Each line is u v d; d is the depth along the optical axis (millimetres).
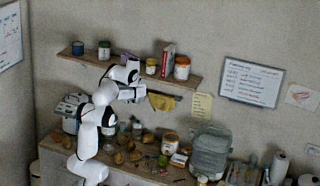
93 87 3364
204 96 3062
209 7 2761
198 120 3171
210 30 2828
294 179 2903
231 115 3058
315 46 2644
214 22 2794
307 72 2733
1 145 3342
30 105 3596
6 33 3038
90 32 3149
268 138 3040
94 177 2422
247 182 2946
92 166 2425
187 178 2997
